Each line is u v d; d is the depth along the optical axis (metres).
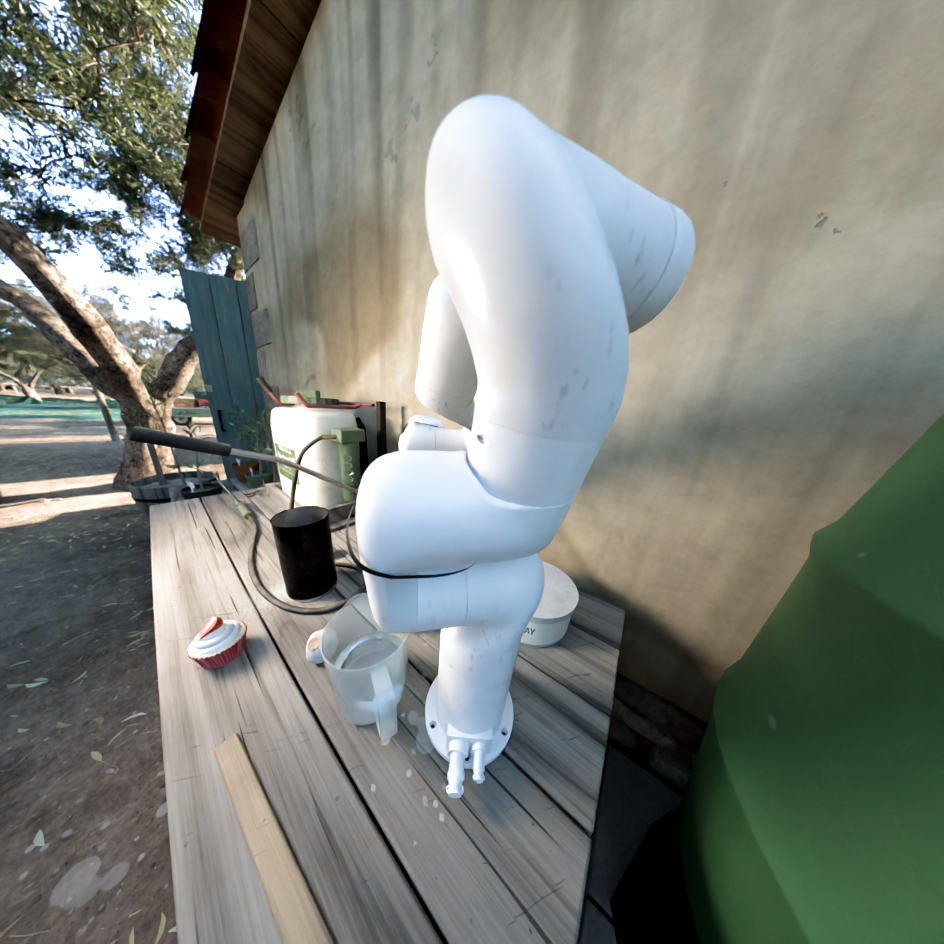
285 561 0.454
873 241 0.276
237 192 1.352
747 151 0.316
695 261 0.370
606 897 0.405
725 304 0.361
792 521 0.366
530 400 0.111
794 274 0.316
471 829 0.228
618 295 0.090
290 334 1.329
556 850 0.219
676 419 0.427
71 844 0.525
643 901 0.344
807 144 0.287
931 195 0.249
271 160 1.089
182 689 0.320
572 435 0.118
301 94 0.862
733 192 0.331
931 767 0.122
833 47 0.262
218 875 0.193
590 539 0.566
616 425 0.486
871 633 0.156
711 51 0.314
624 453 0.488
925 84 0.237
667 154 0.361
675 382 0.417
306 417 0.693
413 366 0.798
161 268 2.962
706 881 0.241
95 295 9.516
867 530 0.186
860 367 0.301
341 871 0.200
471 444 0.157
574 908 0.191
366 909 0.185
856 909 0.136
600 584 0.572
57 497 2.155
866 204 0.273
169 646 0.374
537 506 0.144
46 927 0.436
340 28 0.689
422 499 0.136
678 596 0.480
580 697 0.353
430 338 0.240
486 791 0.254
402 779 0.258
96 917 0.451
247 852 0.205
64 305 1.633
